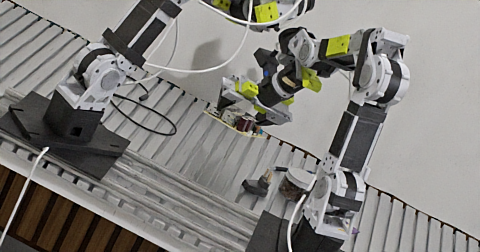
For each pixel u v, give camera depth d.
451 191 3.152
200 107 3.155
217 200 2.709
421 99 3.093
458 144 3.109
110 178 2.571
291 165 3.082
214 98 3.202
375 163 3.169
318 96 3.150
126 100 3.032
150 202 2.555
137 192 2.568
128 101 2.999
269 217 2.713
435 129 3.119
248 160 2.999
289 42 2.792
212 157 2.926
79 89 2.637
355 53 2.565
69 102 2.583
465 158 3.119
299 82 2.779
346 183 2.541
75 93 2.611
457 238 3.127
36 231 3.564
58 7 3.215
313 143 3.194
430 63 3.064
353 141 2.546
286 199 2.931
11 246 3.609
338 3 3.059
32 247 3.582
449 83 3.076
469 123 3.088
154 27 2.567
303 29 2.758
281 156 3.104
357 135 2.545
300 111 3.167
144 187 2.640
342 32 3.084
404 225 3.058
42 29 3.160
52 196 3.520
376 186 3.185
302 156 3.161
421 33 3.045
